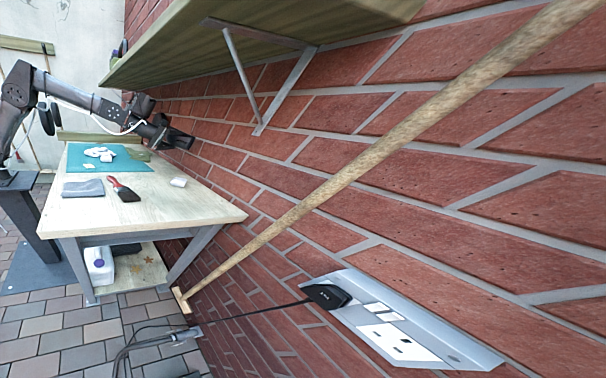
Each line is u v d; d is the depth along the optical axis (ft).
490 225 0.594
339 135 0.918
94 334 2.686
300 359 1.251
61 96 1.457
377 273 0.843
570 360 0.508
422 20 0.661
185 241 2.653
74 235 1.174
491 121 0.567
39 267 3.634
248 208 1.500
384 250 0.815
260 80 1.266
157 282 2.968
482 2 0.560
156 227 1.312
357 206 0.878
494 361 0.583
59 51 4.426
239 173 1.548
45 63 4.547
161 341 2.134
